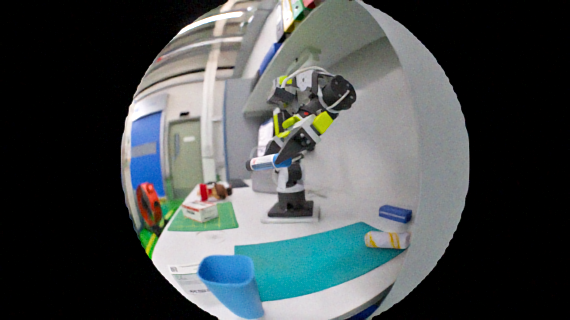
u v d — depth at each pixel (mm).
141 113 3201
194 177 4363
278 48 652
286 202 587
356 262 282
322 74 321
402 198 551
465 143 54
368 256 293
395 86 518
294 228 500
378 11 80
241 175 1685
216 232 467
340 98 310
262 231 487
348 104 316
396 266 227
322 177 1077
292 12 406
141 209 1750
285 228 504
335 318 137
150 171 3625
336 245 368
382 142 633
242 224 544
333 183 975
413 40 69
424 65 76
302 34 491
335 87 312
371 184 708
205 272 148
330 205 695
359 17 335
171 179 3981
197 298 146
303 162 1297
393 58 478
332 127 935
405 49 87
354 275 241
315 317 146
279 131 584
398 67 473
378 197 671
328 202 741
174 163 4106
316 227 494
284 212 567
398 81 497
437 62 54
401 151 549
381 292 169
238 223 552
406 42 81
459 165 64
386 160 622
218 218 589
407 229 361
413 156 499
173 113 4001
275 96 326
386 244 294
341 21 387
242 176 1689
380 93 598
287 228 504
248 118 1698
